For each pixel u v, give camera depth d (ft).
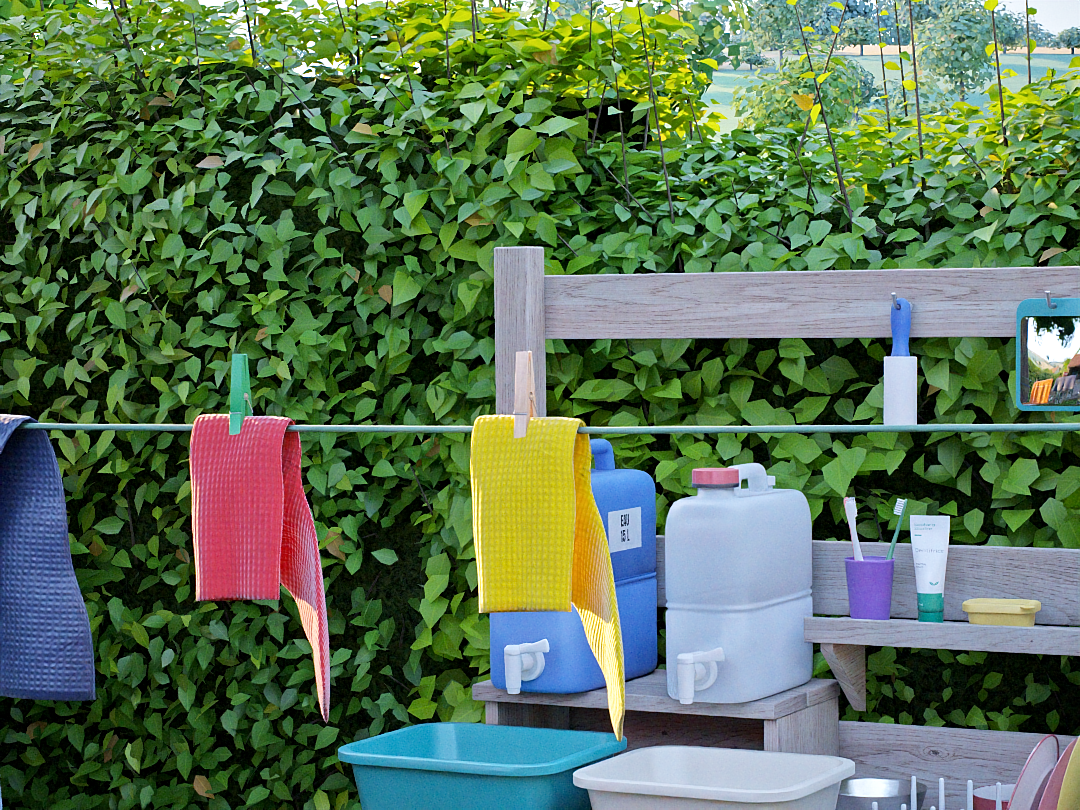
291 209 15.936
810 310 13.346
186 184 16.115
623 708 6.308
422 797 12.359
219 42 16.445
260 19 17.136
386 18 17.073
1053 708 14.443
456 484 15.279
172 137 16.210
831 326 13.298
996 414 13.916
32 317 16.299
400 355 15.399
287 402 15.547
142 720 16.469
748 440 15.006
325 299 15.423
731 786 12.565
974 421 14.370
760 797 11.536
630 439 14.900
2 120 17.210
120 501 16.274
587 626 6.618
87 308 16.676
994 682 14.075
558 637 12.941
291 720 15.889
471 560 15.781
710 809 11.692
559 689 12.955
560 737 13.017
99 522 16.252
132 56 16.493
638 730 13.877
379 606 15.566
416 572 15.876
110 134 16.331
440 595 15.851
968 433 13.925
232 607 16.299
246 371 6.916
